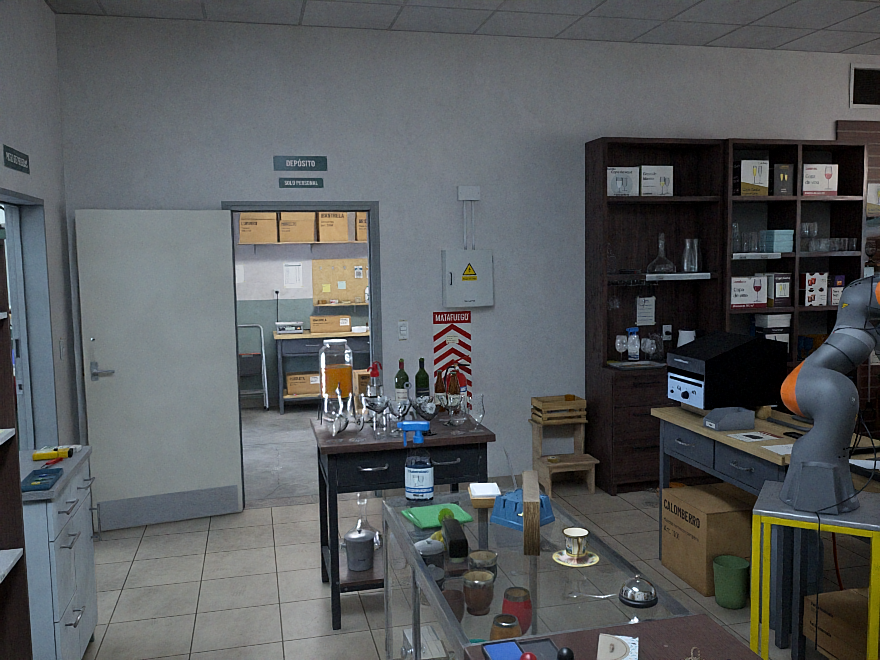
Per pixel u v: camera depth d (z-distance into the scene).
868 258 6.389
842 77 6.210
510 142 5.610
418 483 2.445
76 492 3.244
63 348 4.684
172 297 5.034
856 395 2.475
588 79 5.709
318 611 3.819
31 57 4.281
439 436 3.658
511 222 5.663
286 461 6.634
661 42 5.784
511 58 5.560
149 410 5.033
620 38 5.657
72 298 5.011
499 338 5.716
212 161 5.142
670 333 5.950
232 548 4.667
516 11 4.972
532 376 5.802
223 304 5.161
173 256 5.017
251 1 4.698
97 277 4.854
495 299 5.684
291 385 8.692
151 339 5.005
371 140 5.375
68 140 4.928
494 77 5.542
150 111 5.027
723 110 5.988
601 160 5.486
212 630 3.643
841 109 6.233
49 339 4.463
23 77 4.110
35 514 2.839
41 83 4.472
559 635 1.594
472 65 5.498
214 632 3.623
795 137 6.156
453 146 5.514
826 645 3.113
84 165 4.962
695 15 5.132
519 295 5.725
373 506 5.403
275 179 5.246
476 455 3.716
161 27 5.000
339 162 5.337
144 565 4.431
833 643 3.075
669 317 6.007
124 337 4.942
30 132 4.202
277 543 4.736
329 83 5.277
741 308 5.790
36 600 2.865
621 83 5.773
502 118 5.581
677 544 4.141
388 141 5.403
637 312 5.938
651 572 4.212
